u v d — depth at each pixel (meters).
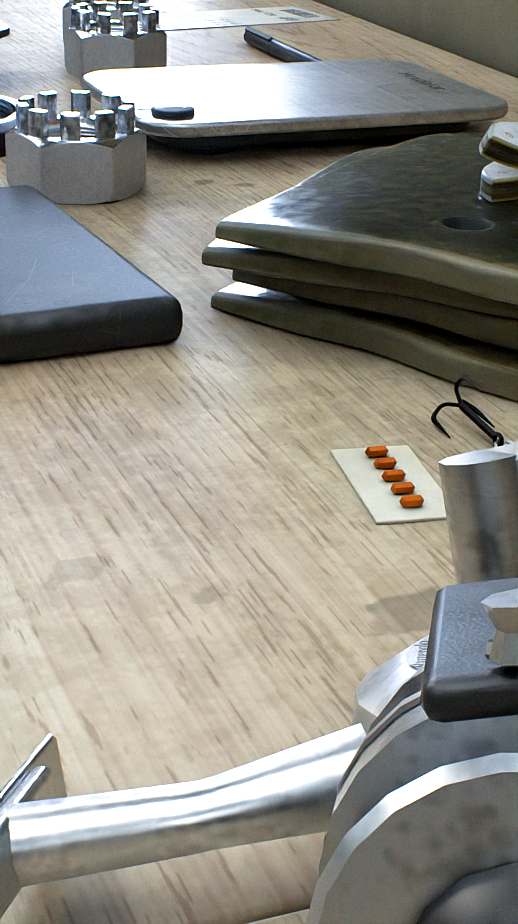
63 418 0.403
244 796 0.220
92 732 0.276
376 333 0.448
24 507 0.355
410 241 0.423
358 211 0.450
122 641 0.304
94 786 0.261
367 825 0.162
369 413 0.412
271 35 0.945
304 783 0.221
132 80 0.712
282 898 0.237
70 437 0.392
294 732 0.278
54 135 0.611
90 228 0.560
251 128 0.646
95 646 0.302
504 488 0.225
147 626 0.309
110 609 0.315
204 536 0.345
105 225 0.564
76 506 0.357
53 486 0.366
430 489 0.368
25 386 0.422
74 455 0.382
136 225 0.565
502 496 0.225
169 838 0.218
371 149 0.578
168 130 0.637
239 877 0.242
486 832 0.159
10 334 0.430
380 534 0.348
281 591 0.324
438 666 0.167
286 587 0.325
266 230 0.440
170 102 0.671
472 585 0.201
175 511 0.356
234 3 1.057
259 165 0.651
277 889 0.239
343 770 0.222
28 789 0.231
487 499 0.225
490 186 0.459
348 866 0.162
